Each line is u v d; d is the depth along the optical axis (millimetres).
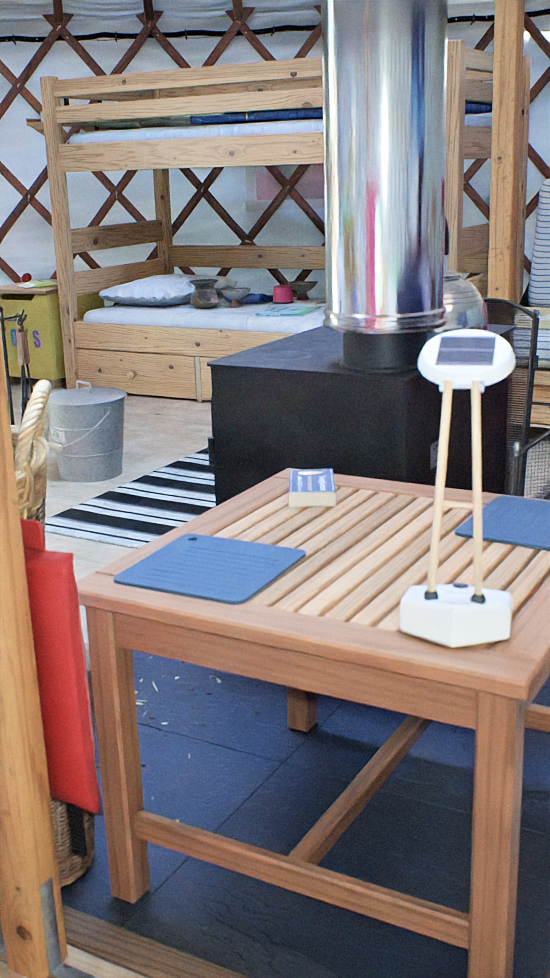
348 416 1772
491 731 1037
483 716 1037
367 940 1294
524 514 1436
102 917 1349
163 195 4960
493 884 1085
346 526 1429
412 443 1762
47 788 1224
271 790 1612
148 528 2816
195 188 5180
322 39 1646
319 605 1179
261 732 1777
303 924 1325
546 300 3948
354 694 1114
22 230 5130
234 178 5165
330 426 1794
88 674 1358
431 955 1265
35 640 1186
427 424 1812
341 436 1789
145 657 2063
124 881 1364
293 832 1508
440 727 1773
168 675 1987
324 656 1092
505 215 2487
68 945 1316
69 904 1375
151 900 1378
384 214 1643
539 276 3958
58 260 4432
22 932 1245
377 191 1634
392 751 1468
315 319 4033
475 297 1996
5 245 5125
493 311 2534
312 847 1268
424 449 1814
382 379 1714
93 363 4513
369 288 1681
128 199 5179
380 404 1737
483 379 1040
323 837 1289
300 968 1252
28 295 4918
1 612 1122
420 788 1603
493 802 1058
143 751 1731
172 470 3334
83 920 1342
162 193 4958
